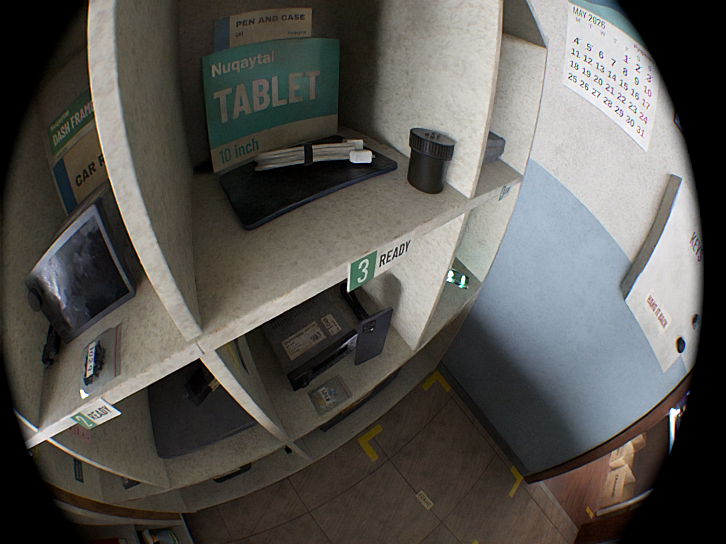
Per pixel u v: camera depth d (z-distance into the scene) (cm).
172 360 13.6
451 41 19.9
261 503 67.7
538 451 58.5
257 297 17.9
